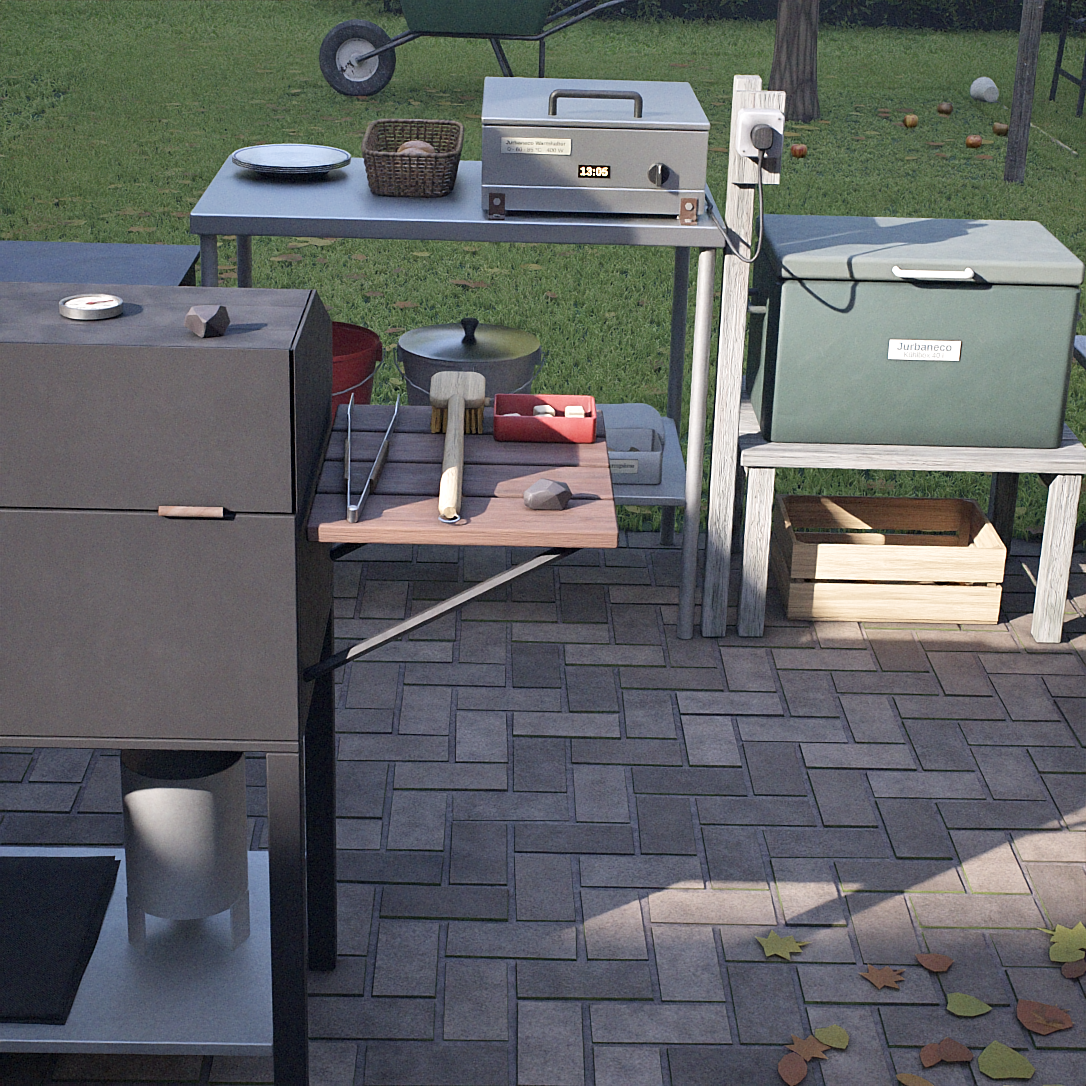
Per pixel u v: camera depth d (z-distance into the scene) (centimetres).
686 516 404.4
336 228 379.9
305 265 693.4
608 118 378.9
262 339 222.4
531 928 311.6
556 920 314.2
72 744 235.7
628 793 353.3
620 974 300.6
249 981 264.3
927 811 349.5
